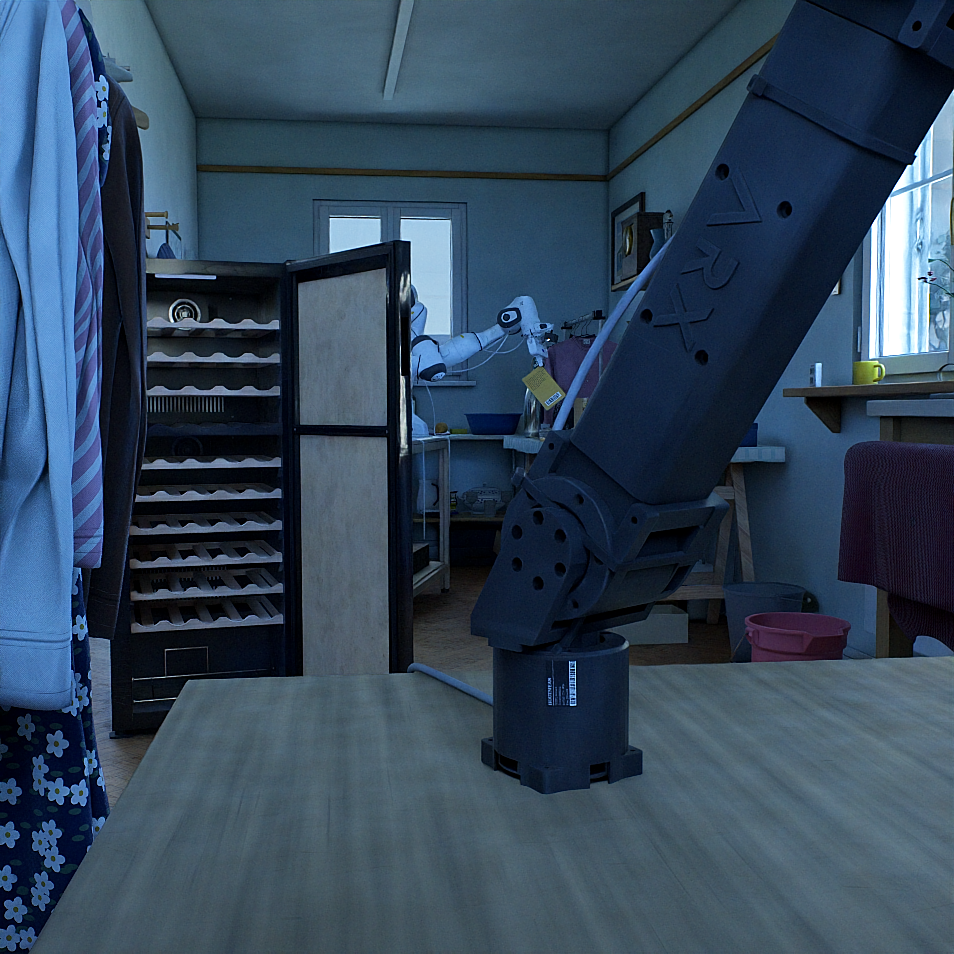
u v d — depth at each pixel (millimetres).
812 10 377
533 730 475
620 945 336
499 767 504
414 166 6502
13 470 926
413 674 681
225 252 6386
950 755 519
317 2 4539
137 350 1226
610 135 6603
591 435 451
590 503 448
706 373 413
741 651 3844
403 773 496
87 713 1104
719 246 406
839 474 3713
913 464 1854
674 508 446
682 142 5288
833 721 576
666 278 423
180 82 5640
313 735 554
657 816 442
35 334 888
